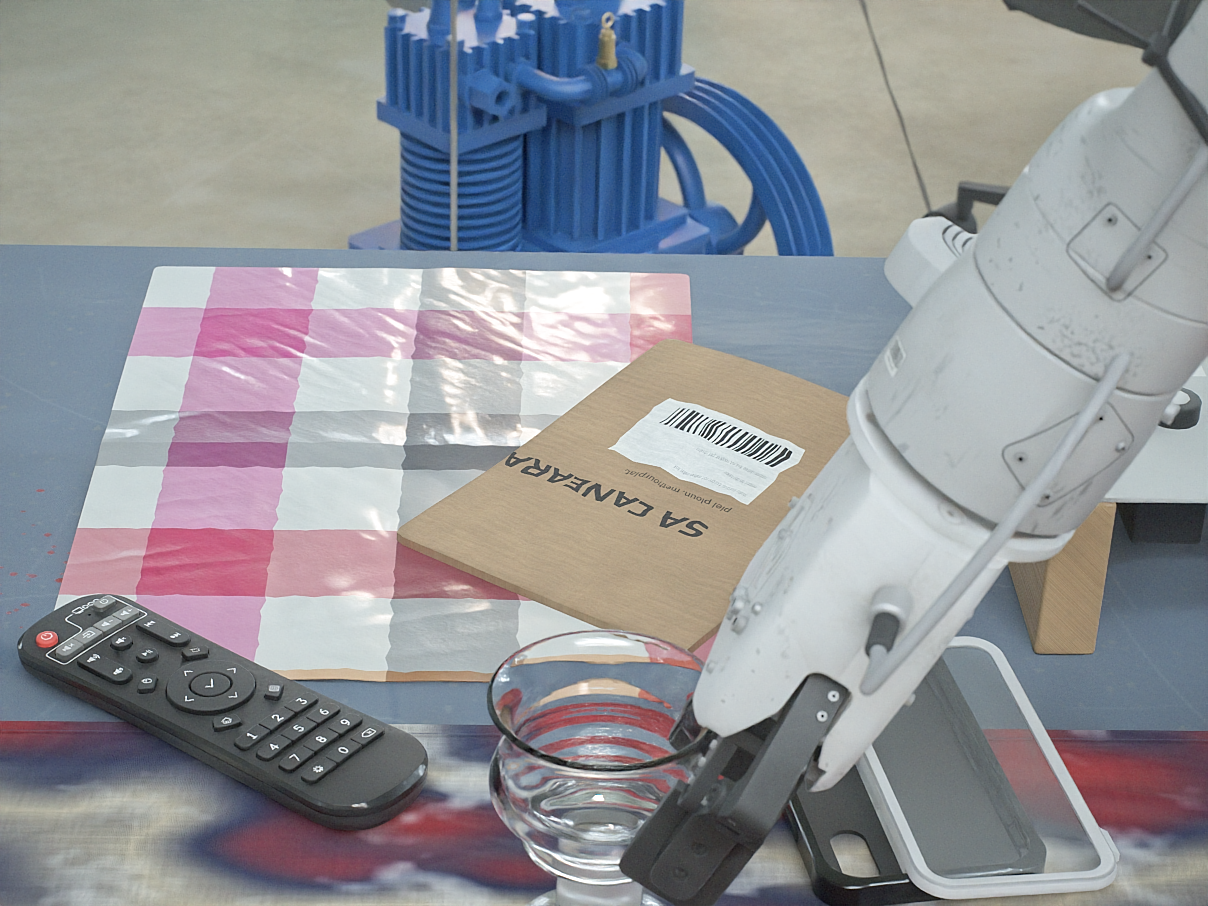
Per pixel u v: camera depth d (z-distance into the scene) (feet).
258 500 3.631
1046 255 2.180
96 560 3.482
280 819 3.003
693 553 3.519
